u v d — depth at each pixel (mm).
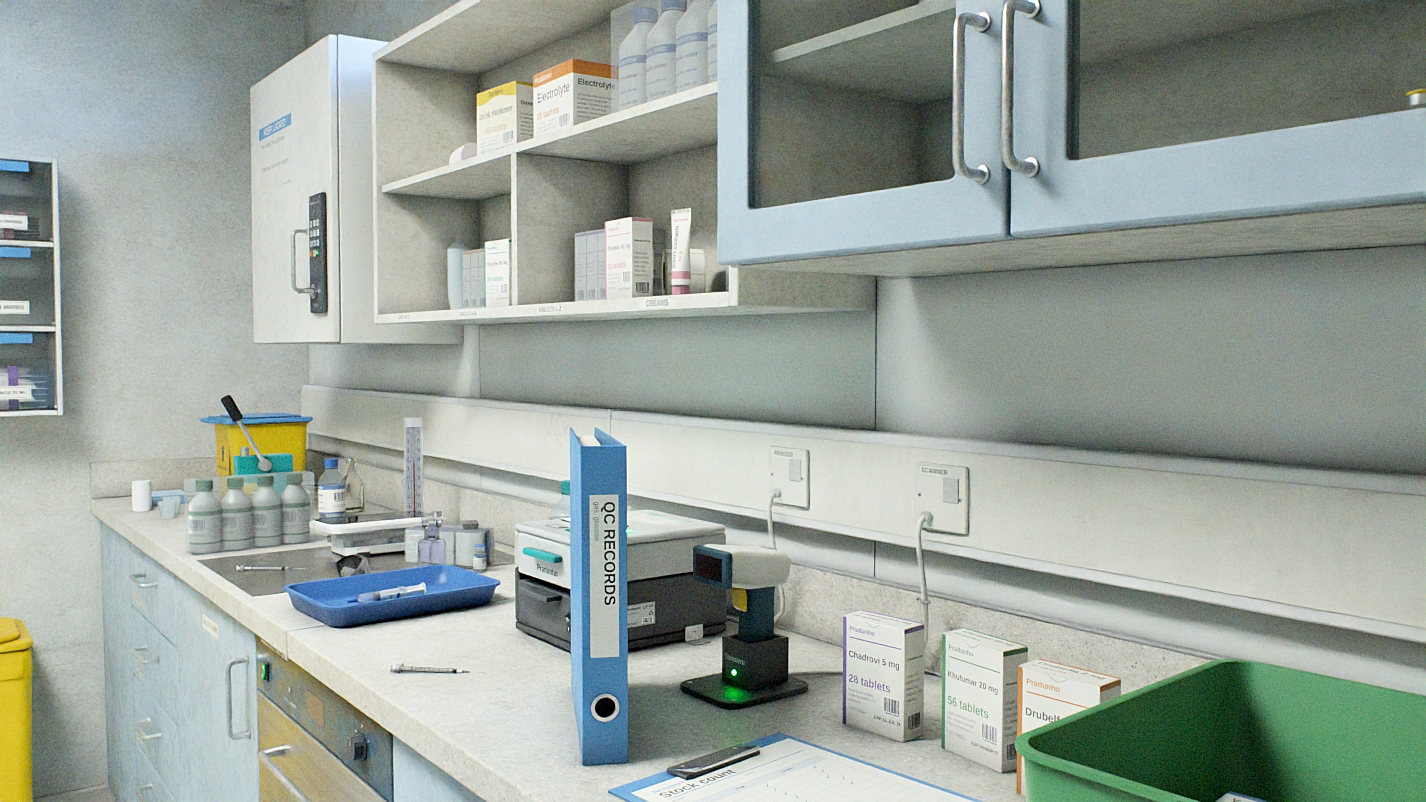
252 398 3309
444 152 2362
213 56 3210
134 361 3113
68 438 3021
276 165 2614
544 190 1847
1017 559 1274
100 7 3031
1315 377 1040
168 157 3148
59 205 2989
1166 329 1158
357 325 2361
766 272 1373
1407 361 976
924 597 1369
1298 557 1020
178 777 2347
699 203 1786
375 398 2852
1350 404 1015
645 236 1626
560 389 2168
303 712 1640
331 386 3229
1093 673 999
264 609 1759
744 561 1300
